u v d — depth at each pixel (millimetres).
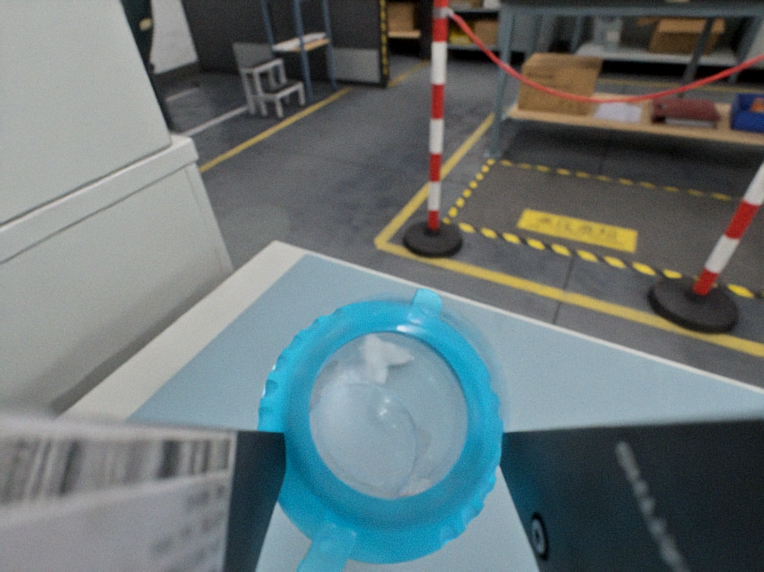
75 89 351
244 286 443
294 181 2353
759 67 3042
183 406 328
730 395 304
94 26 351
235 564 72
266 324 392
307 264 461
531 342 355
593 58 2318
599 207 1929
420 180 2263
